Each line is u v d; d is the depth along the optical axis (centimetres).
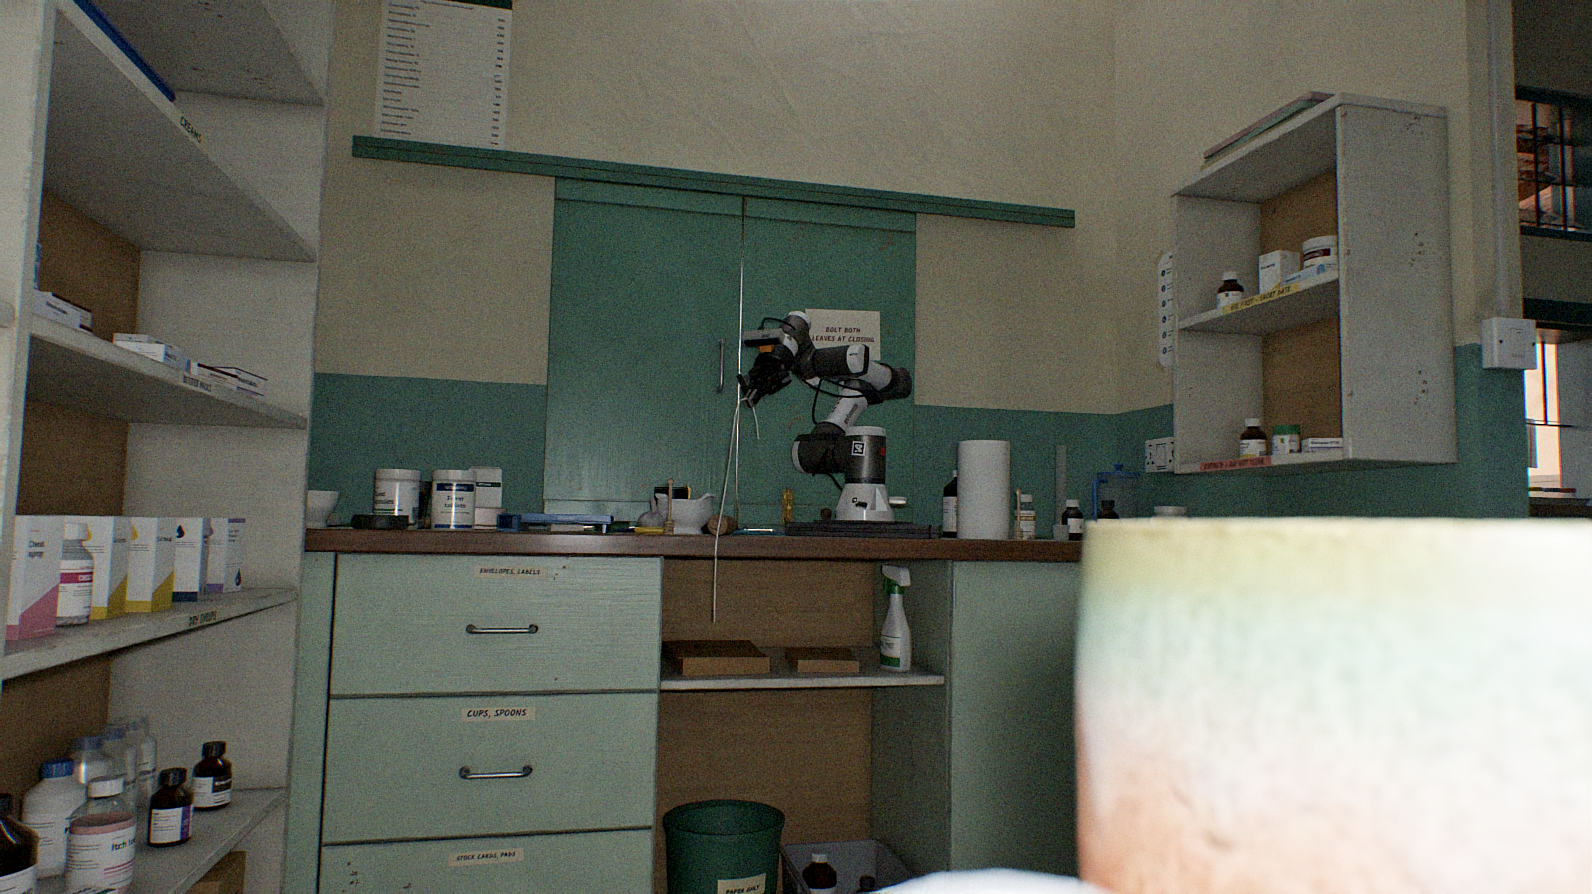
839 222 251.7
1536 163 316.3
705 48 251.0
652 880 182.7
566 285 235.1
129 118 107.7
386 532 171.4
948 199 258.4
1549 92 318.6
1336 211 193.2
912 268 256.4
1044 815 199.9
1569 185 321.3
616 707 181.5
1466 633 11.5
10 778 129.4
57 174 126.0
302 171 168.3
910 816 217.1
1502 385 163.5
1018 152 270.0
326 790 169.2
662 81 247.8
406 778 172.3
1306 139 180.0
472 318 233.0
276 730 161.5
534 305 236.6
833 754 245.0
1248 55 222.1
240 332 164.3
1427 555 11.9
